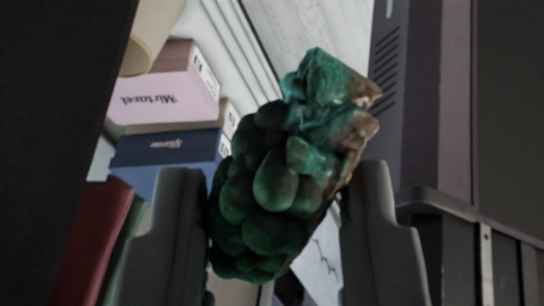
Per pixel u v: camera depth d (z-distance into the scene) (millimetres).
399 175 592
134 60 1617
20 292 931
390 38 693
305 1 1703
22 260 957
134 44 1657
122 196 1341
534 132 673
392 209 159
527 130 669
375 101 673
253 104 1939
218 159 1823
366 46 1818
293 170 150
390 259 145
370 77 699
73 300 1253
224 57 1773
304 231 158
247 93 1897
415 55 652
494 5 719
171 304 140
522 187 633
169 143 1887
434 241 565
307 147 150
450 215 574
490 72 673
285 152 153
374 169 167
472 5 697
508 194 619
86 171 1022
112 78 1098
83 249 1300
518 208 619
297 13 1743
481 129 634
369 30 1764
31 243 968
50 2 1226
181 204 161
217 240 163
